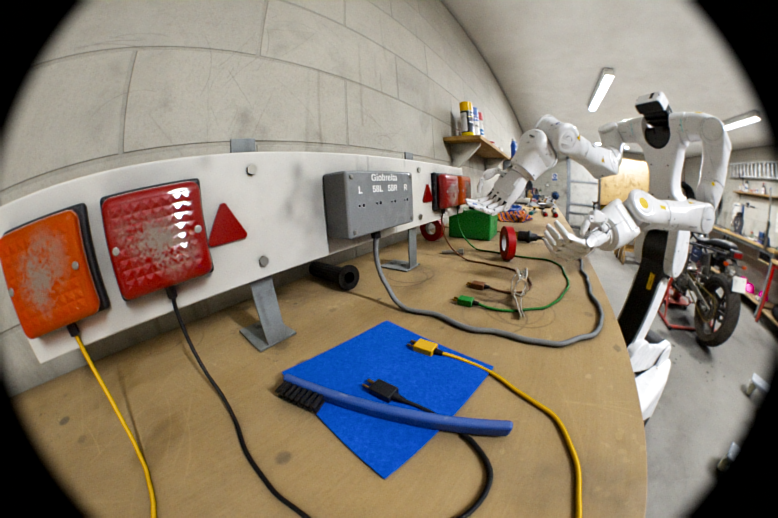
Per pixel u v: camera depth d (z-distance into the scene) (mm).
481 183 574
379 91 621
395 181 342
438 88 922
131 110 174
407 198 373
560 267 480
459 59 1119
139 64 149
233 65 288
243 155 200
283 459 127
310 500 95
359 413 178
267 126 387
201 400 168
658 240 468
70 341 68
